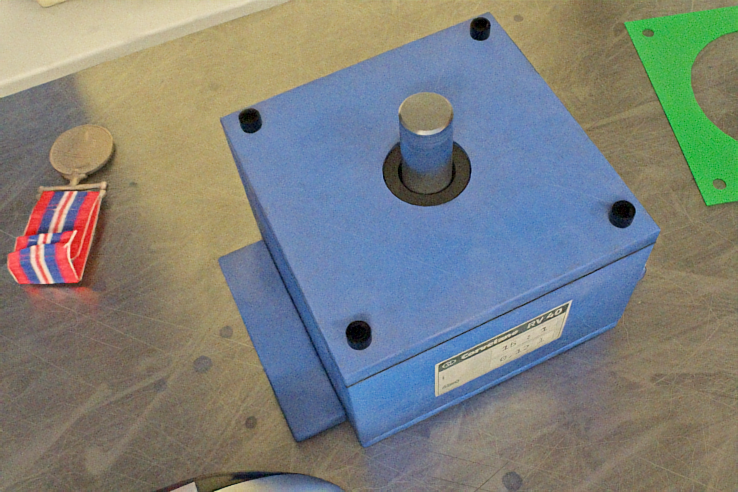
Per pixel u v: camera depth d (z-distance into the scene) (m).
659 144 0.421
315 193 0.317
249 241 0.409
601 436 0.346
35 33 0.498
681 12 0.467
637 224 0.299
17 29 0.501
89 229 0.418
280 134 0.333
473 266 0.296
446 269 0.296
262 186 0.320
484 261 0.296
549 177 0.313
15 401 0.374
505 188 0.312
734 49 0.450
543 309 0.309
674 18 0.464
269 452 0.353
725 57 0.448
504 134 0.325
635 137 0.424
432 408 0.346
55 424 0.366
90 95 0.467
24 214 0.428
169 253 0.408
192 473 0.351
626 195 0.306
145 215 0.421
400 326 0.286
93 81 0.473
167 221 0.418
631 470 0.338
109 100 0.464
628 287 0.333
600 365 0.362
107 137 0.445
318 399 0.353
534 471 0.341
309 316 0.314
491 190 0.312
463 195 0.311
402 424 0.345
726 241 0.389
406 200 0.313
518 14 0.475
